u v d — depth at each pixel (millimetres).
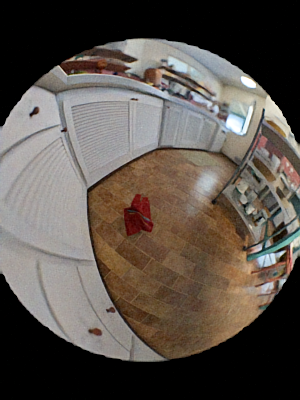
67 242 224
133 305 279
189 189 860
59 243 173
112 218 622
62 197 280
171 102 758
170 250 512
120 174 930
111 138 622
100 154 631
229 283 295
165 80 654
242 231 568
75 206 383
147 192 794
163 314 235
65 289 90
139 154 1103
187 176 997
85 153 512
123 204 702
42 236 114
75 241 277
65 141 312
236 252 450
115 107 438
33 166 108
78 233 326
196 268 427
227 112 1083
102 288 257
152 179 906
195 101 1041
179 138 1335
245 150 1294
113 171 898
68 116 240
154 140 1169
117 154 786
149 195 774
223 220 653
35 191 126
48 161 190
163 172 997
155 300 307
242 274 301
